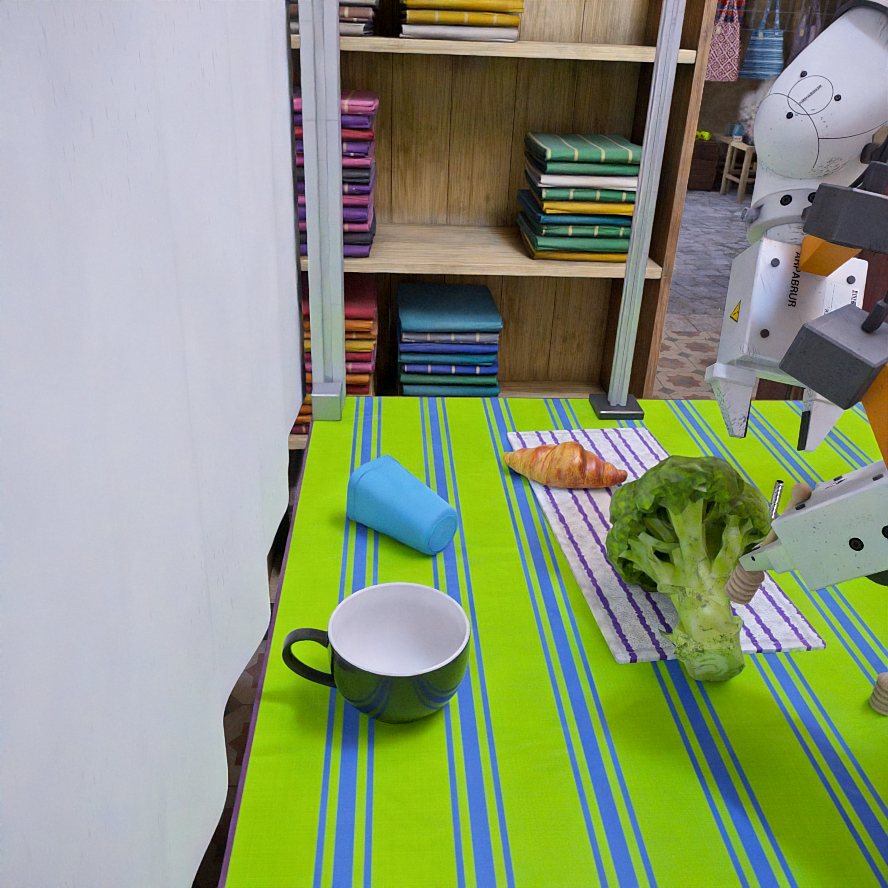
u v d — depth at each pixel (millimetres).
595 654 661
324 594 718
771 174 591
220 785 511
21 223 230
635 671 645
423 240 1635
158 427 381
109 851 302
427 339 1572
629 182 1453
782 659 664
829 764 569
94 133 304
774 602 723
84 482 281
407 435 1000
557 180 1447
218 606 567
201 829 483
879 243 495
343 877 481
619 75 1659
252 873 481
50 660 249
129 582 349
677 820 524
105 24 307
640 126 1651
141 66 340
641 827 519
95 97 304
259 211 677
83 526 278
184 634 432
